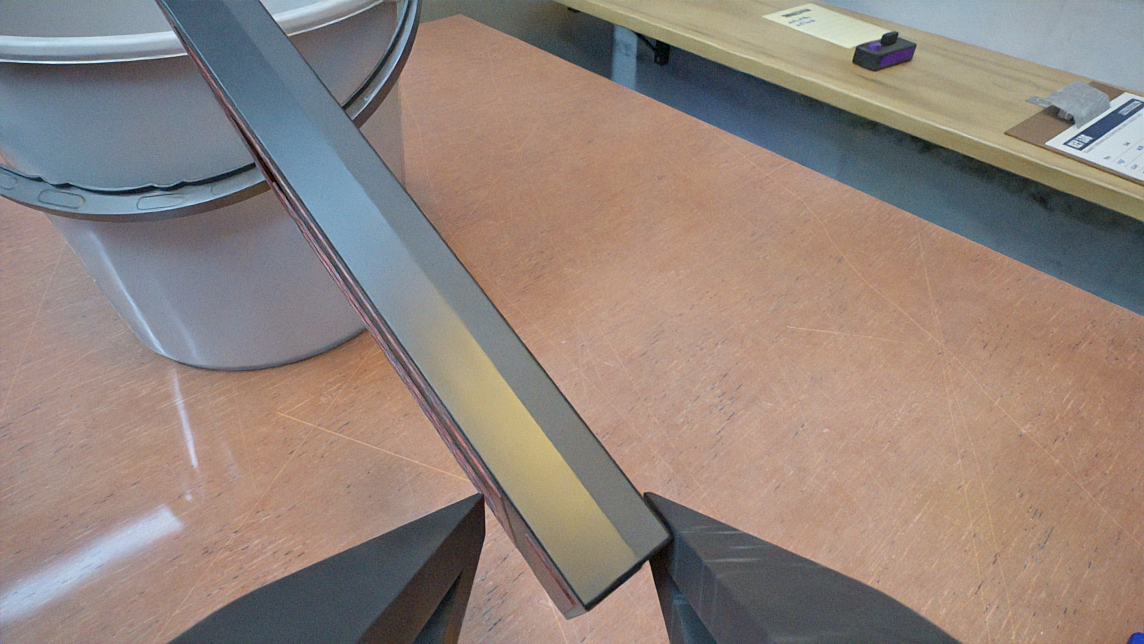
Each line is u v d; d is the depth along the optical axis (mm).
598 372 498
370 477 425
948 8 922
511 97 850
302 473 426
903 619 78
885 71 837
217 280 422
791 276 591
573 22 1296
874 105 770
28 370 485
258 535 393
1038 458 450
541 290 567
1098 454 454
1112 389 499
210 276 419
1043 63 871
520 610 365
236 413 460
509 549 391
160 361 495
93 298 544
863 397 487
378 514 406
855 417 473
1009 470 442
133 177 363
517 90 866
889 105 762
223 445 440
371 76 386
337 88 390
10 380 477
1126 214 640
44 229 613
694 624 113
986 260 616
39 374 482
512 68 919
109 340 509
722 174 720
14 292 547
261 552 386
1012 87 810
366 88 387
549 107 831
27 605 360
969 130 720
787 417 471
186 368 490
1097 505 424
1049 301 575
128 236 393
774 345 525
